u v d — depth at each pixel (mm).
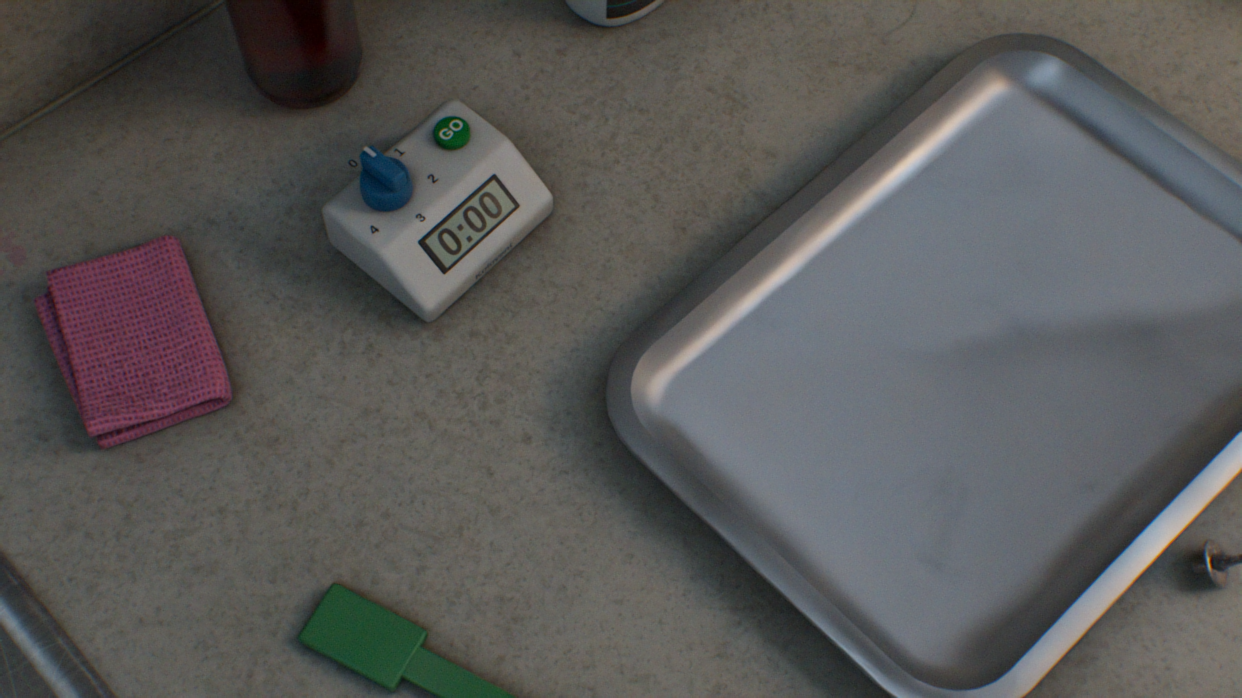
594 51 888
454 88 875
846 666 732
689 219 840
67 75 858
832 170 831
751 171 854
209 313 810
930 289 818
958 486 769
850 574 748
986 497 767
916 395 790
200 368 779
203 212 837
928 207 840
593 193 846
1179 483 761
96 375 778
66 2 822
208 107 867
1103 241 832
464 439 780
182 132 859
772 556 734
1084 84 862
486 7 901
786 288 817
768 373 795
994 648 731
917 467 773
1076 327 809
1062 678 732
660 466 754
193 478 769
